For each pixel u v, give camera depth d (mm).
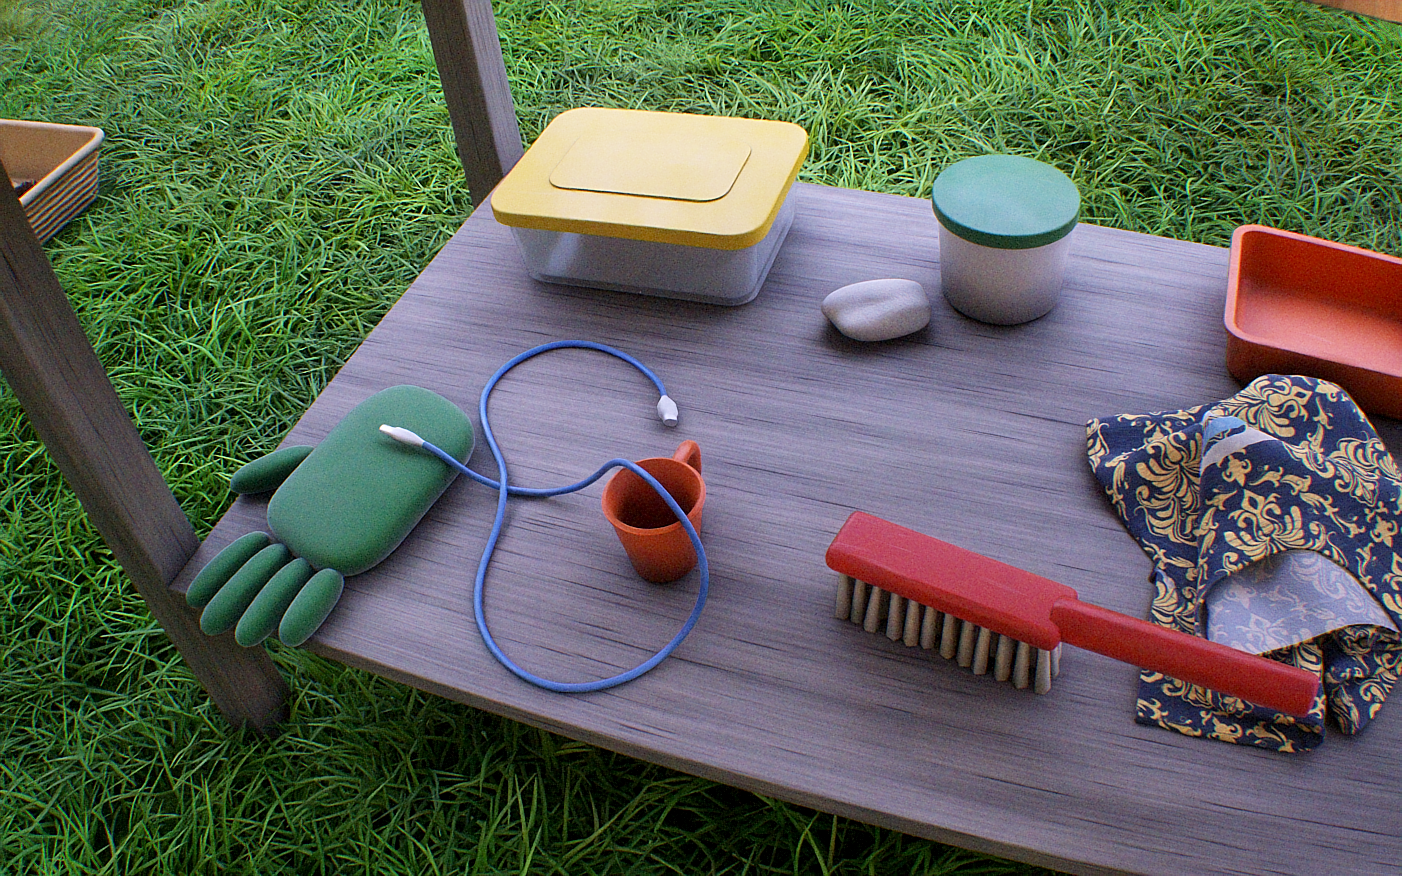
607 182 920
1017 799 599
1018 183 841
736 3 1781
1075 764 608
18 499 1186
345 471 804
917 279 918
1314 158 1353
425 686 716
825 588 718
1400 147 1282
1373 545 641
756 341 889
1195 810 575
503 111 1084
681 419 839
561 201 912
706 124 969
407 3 1982
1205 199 1284
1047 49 1598
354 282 1361
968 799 604
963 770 617
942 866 763
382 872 812
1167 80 1482
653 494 743
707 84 1564
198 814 867
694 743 653
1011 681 652
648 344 902
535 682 691
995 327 867
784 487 781
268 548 773
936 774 618
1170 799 582
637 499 741
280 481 833
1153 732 613
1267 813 564
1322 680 601
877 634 689
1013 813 594
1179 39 1567
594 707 678
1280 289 850
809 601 713
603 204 901
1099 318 860
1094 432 759
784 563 736
